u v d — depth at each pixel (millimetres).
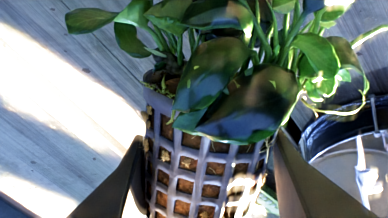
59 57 385
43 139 459
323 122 422
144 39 370
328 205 217
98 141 459
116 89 408
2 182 512
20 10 354
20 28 366
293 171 239
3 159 484
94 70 394
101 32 366
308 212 215
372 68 383
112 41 372
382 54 373
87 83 404
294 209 234
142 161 269
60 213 552
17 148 470
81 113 440
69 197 528
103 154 473
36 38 372
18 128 449
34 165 489
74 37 370
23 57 400
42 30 367
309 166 241
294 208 233
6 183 513
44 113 434
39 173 498
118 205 227
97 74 397
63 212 550
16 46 379
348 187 442
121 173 246
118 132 447
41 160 483
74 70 395
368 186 437
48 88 415
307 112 421
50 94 417
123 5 348
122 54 381
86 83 404
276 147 263
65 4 349
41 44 376
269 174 485
